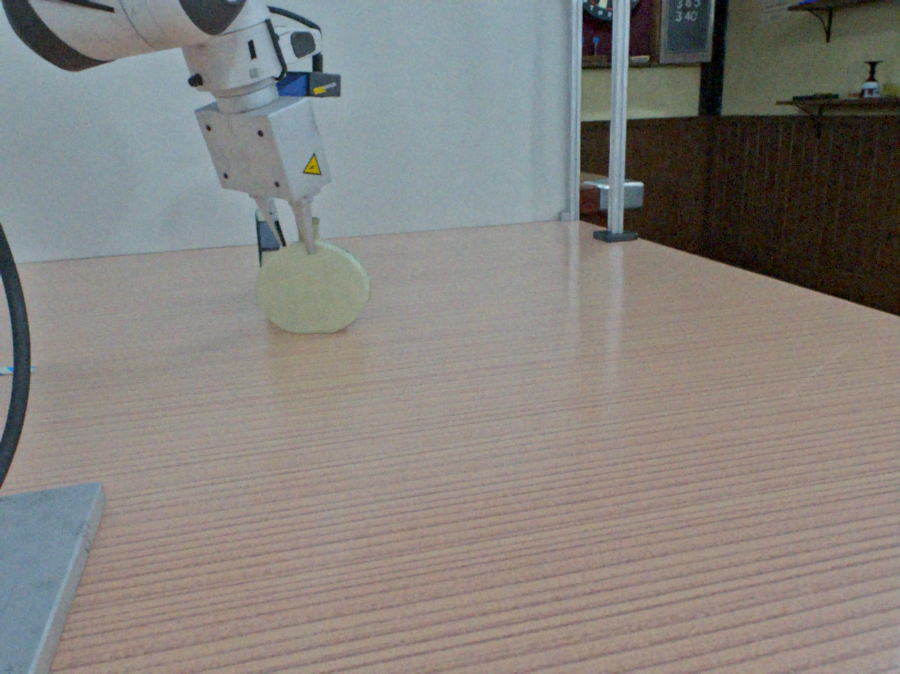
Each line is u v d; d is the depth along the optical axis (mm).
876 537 416
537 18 1462
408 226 1511
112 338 857
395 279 1097
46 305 1026
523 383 667
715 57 4814
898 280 3590
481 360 732
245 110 710
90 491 469
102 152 1329
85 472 531
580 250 1257
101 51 601
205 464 536
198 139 1364
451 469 514
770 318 831
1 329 914
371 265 1204
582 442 546
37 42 587
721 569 393
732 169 4785
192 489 500
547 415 596
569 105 1520
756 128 4509
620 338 782
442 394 649
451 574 398
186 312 958
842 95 3812
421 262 1212
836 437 538
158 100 1329
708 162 5027
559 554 412
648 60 4719
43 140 1300
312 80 760
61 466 542
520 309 909
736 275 1037
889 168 3573
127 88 1311
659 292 963
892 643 335
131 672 337
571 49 1479
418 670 331
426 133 1468
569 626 355
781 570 390
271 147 704
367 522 452
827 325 798
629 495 470
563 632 351
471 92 1469
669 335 786
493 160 1518
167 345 822
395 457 535
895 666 322
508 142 1516
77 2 563
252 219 1428
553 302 935
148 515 470
